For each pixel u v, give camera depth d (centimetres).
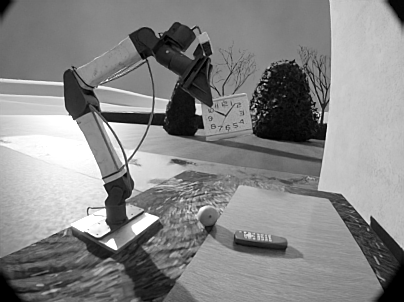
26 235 133.6
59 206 196.5
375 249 42.7
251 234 50.9
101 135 48.2
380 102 79.6
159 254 43.7
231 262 42.0
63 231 46.7
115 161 47.9
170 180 101.8
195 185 96.6
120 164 52.3
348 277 34.0
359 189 95.4
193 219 62.5
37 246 38.1
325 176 165.0
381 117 78.5
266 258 43.4
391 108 69.5
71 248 40.7
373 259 38.7
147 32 44.0
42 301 24.3
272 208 72.9
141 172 365.2
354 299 27.6
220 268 39.9
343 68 134.4
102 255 40.5
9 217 151.7
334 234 52.8
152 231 53.4
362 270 35.3
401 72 60.3
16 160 354.0
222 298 31.5
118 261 39.4
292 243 49.5
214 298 31.5
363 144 97.2
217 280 36.2
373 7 76.6
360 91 104.0
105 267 36.8
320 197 85.9
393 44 63.9
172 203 73.7
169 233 53.2
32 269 30.7
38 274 30.0
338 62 146.2
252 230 56.6
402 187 57.0
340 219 62.5
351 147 114.4
